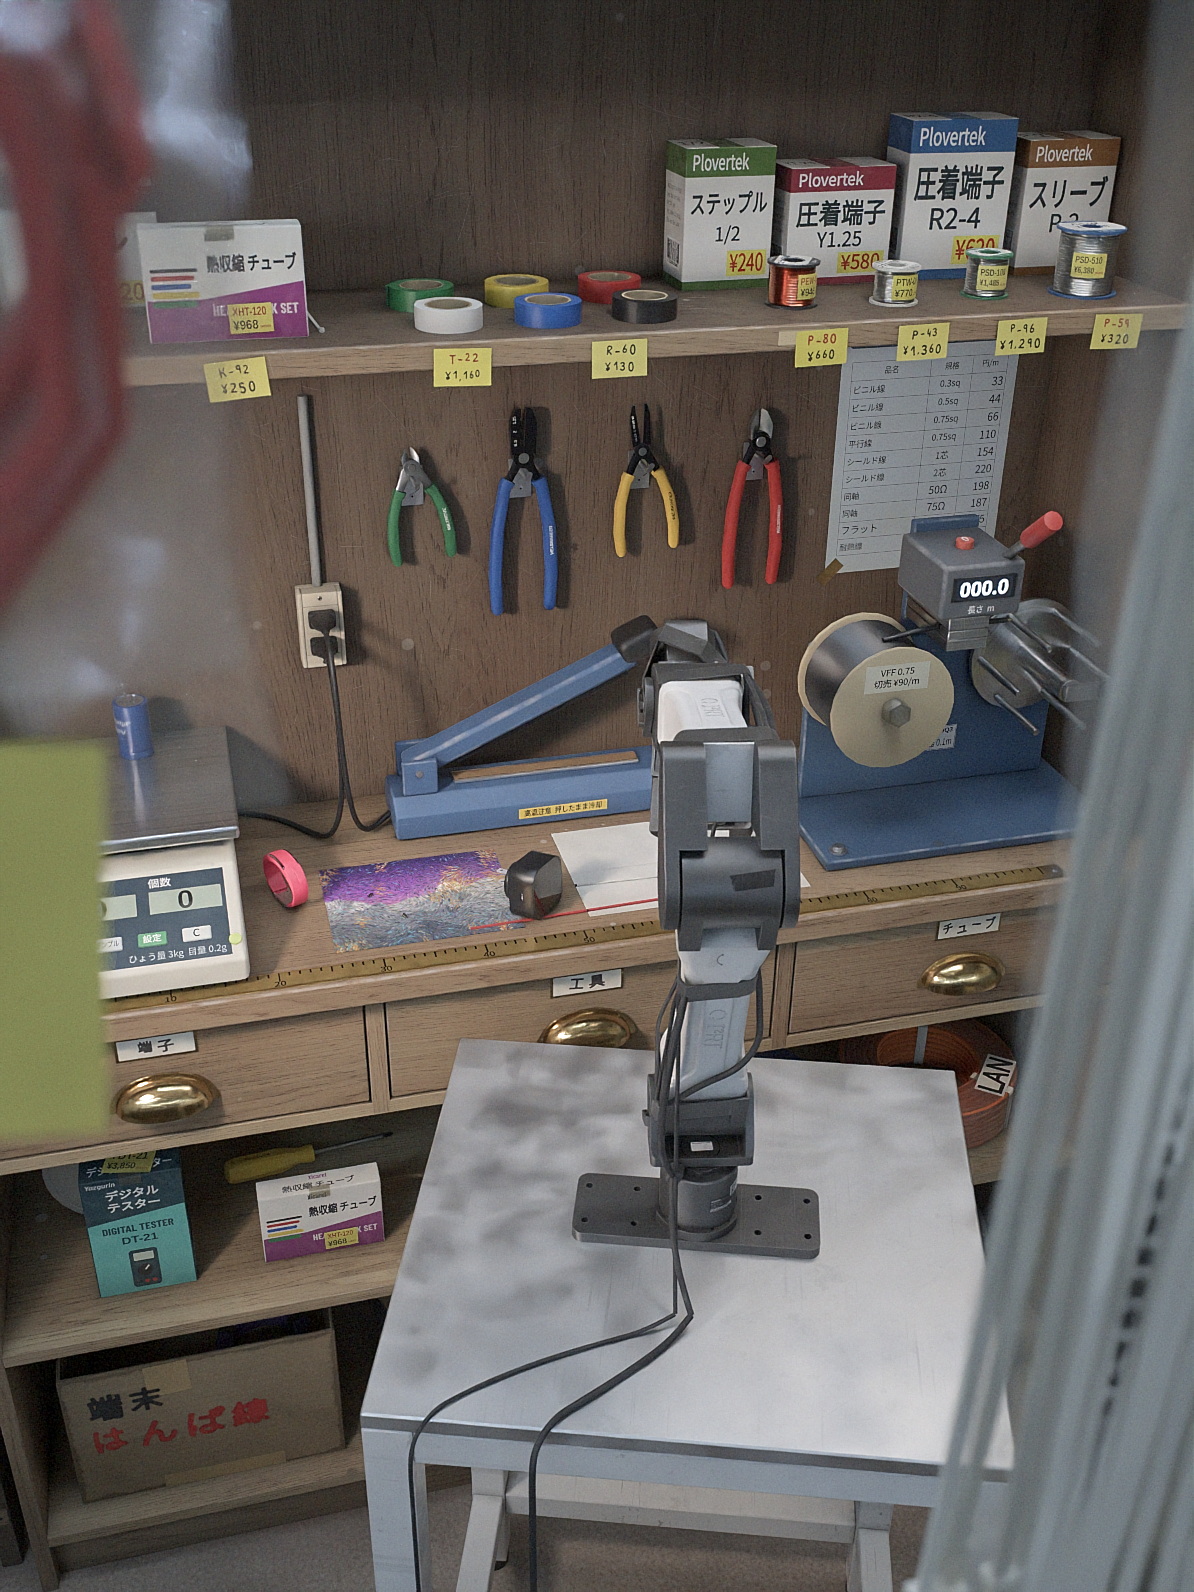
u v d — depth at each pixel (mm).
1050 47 1602
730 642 1837
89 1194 1634
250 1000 1479
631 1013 1632
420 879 1656
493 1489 1774
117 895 1491
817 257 1561
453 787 1732
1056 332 1497
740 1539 1887
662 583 1778
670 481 1721
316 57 1434
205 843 1556
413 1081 1601
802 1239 1274
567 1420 1131
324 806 1789
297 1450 1863
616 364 1400
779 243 1563
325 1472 1856
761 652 1854
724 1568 1854
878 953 1680
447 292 1455
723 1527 1773
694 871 1043
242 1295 1711
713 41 1516
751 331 1419
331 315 1437
